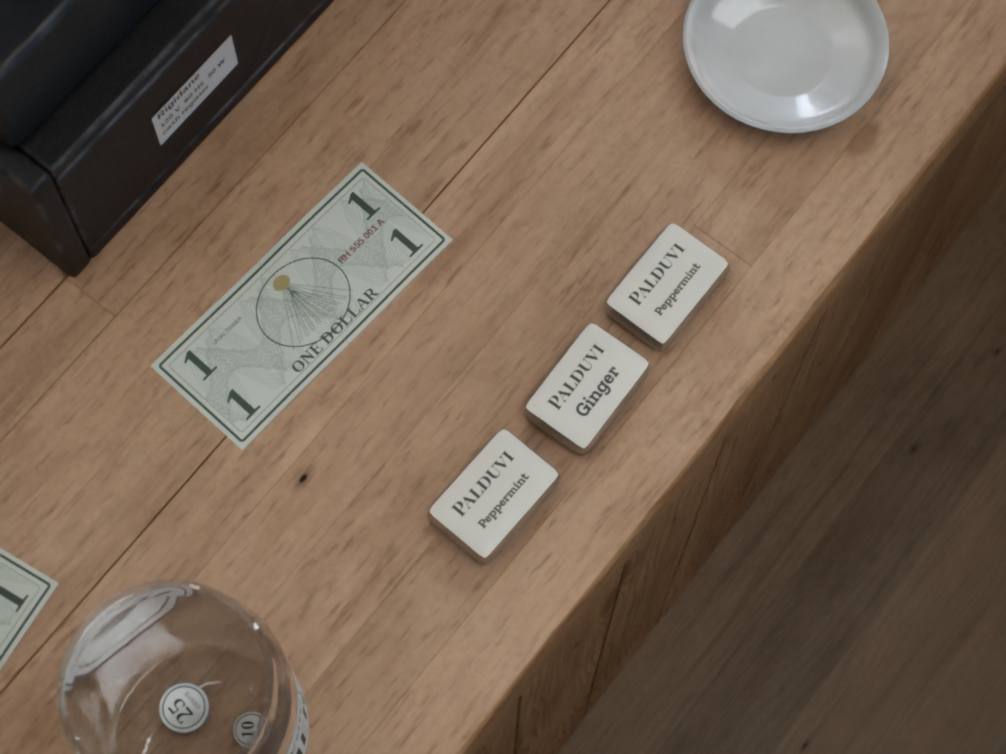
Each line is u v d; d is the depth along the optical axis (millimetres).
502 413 1027
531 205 1065
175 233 1058
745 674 1913
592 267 1054
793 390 1478
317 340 1038
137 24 976
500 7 1104
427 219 1061
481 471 1000
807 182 1071
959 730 1897
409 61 1092
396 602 994
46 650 985
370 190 1066
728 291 1050
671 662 1916
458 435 1023
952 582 1944
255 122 1079
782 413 1523
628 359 1020
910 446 1989
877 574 1946
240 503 1010
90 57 955
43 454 1017
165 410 1026
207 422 1024
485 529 990
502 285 1050
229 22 1009
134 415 1025
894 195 1069
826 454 1985
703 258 1039
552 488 1003
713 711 1901
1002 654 1922
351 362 1035
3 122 926
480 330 1042
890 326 2030
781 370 1311
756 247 1058
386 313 1044
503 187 1068
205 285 1048
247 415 1024
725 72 1083
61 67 938
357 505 1010
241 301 1045
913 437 1992
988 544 1957
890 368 2015
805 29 1094
